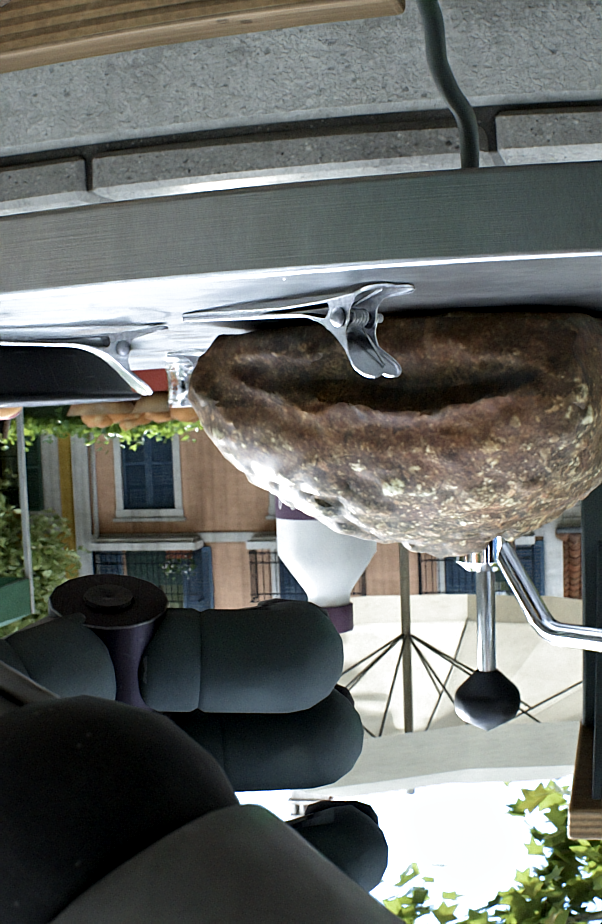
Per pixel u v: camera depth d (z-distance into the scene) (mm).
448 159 1590
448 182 256
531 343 377
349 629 766
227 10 255
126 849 64
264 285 291
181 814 67
